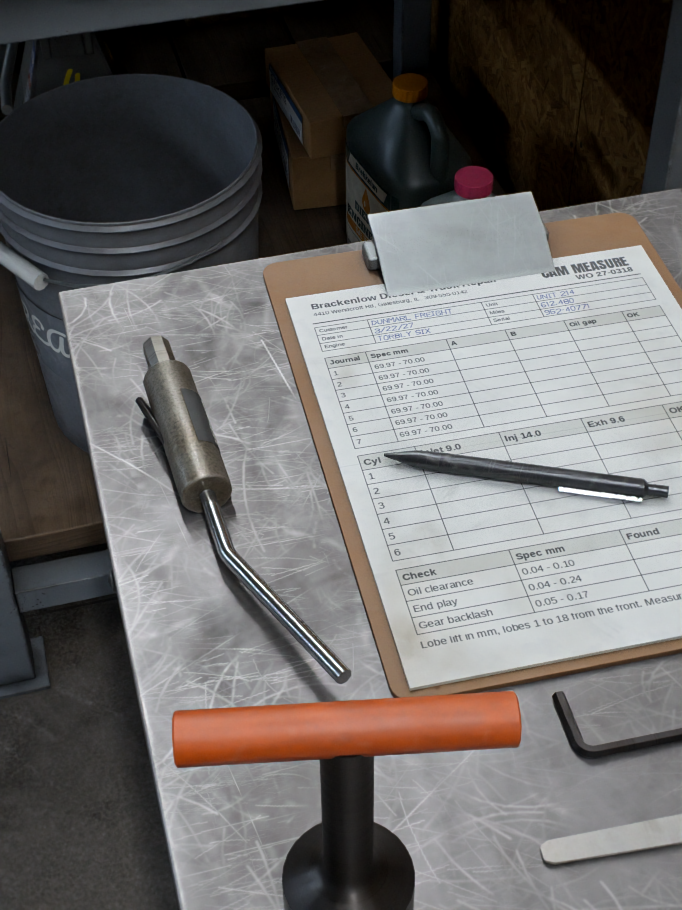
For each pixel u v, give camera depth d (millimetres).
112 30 2467
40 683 1724
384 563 667
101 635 1780
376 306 803
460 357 771
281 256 846
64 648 1767
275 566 674
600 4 1717
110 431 741
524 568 664
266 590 638
